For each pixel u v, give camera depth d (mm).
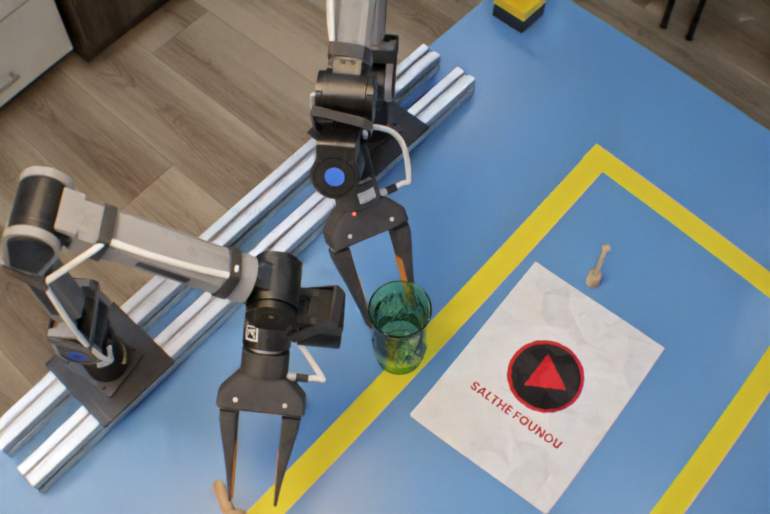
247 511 1221
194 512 1219
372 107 1115
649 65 1596
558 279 1389
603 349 1332
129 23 2738
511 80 1577
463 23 1643
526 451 1259
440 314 1363
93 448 1263
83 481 1239
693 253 1410
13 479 1238
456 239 1425
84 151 2538
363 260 1408
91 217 923
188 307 1328
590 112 1544
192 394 1304
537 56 1604
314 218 1398
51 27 2491
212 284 987
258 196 1420
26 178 912
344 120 1112
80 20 2485
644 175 1481
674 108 1549
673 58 2692
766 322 1350
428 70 1553
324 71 1123
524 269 1399
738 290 1377
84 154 2533
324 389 1308
